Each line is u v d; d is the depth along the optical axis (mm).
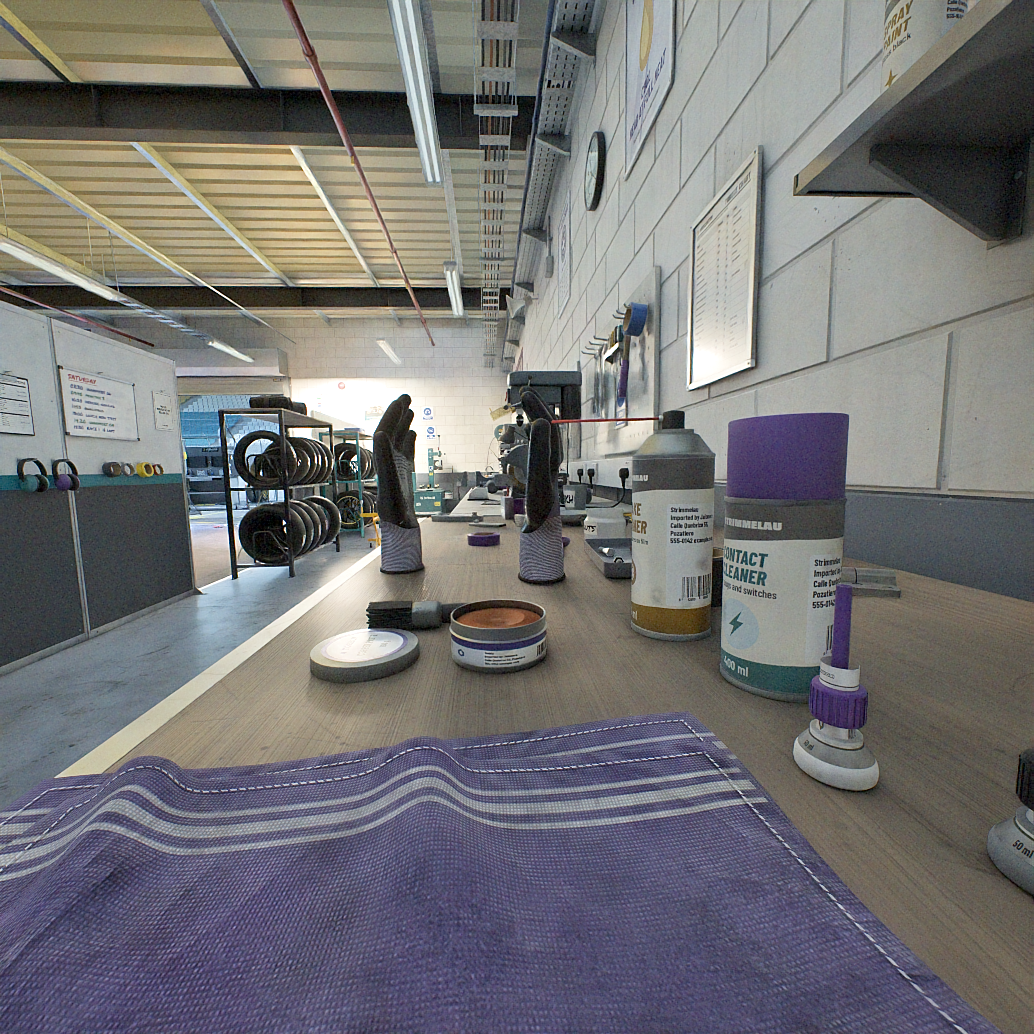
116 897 145
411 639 353
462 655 323
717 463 1104
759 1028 112
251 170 4782
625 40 1671
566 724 251
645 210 1544
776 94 853
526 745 231
